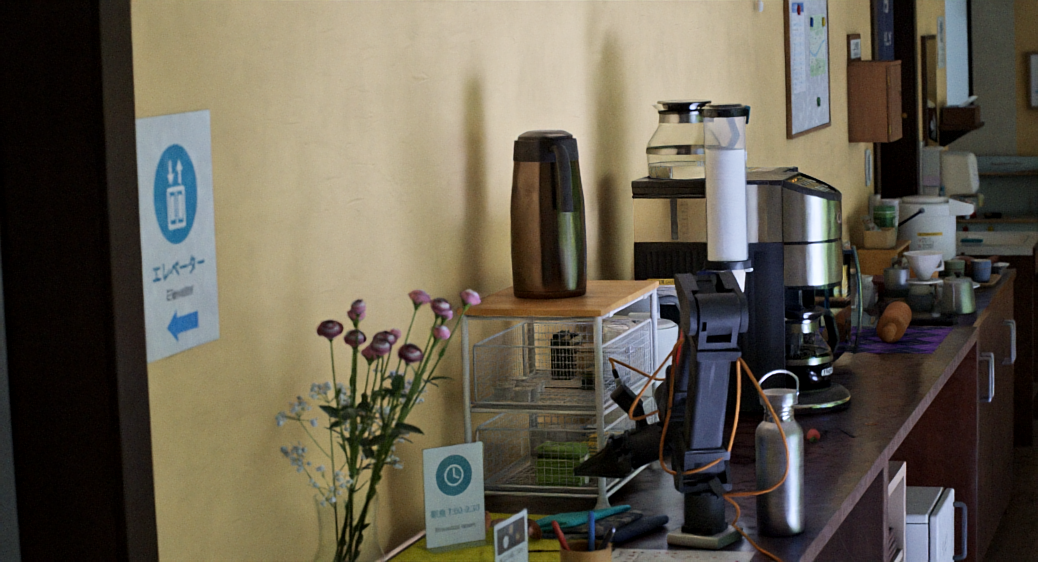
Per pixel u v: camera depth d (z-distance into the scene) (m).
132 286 2.624
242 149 2.947
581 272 3.763
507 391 3.685
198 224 2.820
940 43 9.692
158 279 2.715
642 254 4.487
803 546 3.367
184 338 2.783
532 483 3.728
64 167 2.576
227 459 2.905
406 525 3.528
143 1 2.674
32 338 2.614
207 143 2.843
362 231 3.350
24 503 2.644
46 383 2.615
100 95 2.556
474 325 3.835
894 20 8.856
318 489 3.192
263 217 3.012
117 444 2.601
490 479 3.769
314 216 3.177
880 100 7.369
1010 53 13.043
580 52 4.434
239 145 2.938
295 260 3.114
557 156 3.677
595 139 4.537
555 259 3.732
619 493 3.781
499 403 3.682
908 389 4.673
